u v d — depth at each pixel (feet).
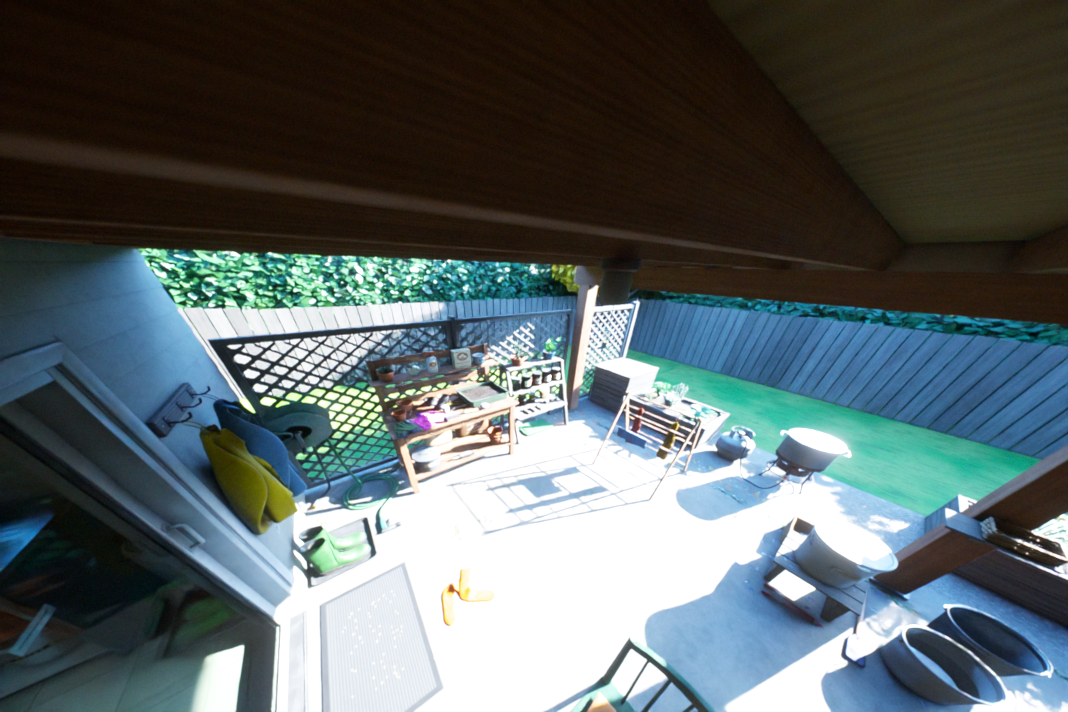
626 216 0.829
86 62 0.291
